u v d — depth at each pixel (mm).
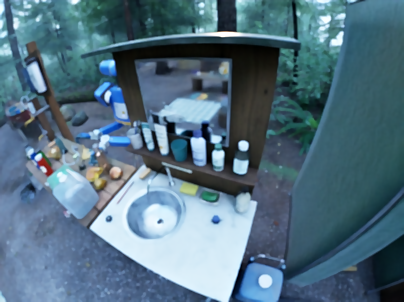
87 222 833
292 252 1094
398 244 747
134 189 971
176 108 699
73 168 1203
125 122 1297
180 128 759
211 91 592
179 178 1024
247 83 531
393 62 353
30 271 1010
